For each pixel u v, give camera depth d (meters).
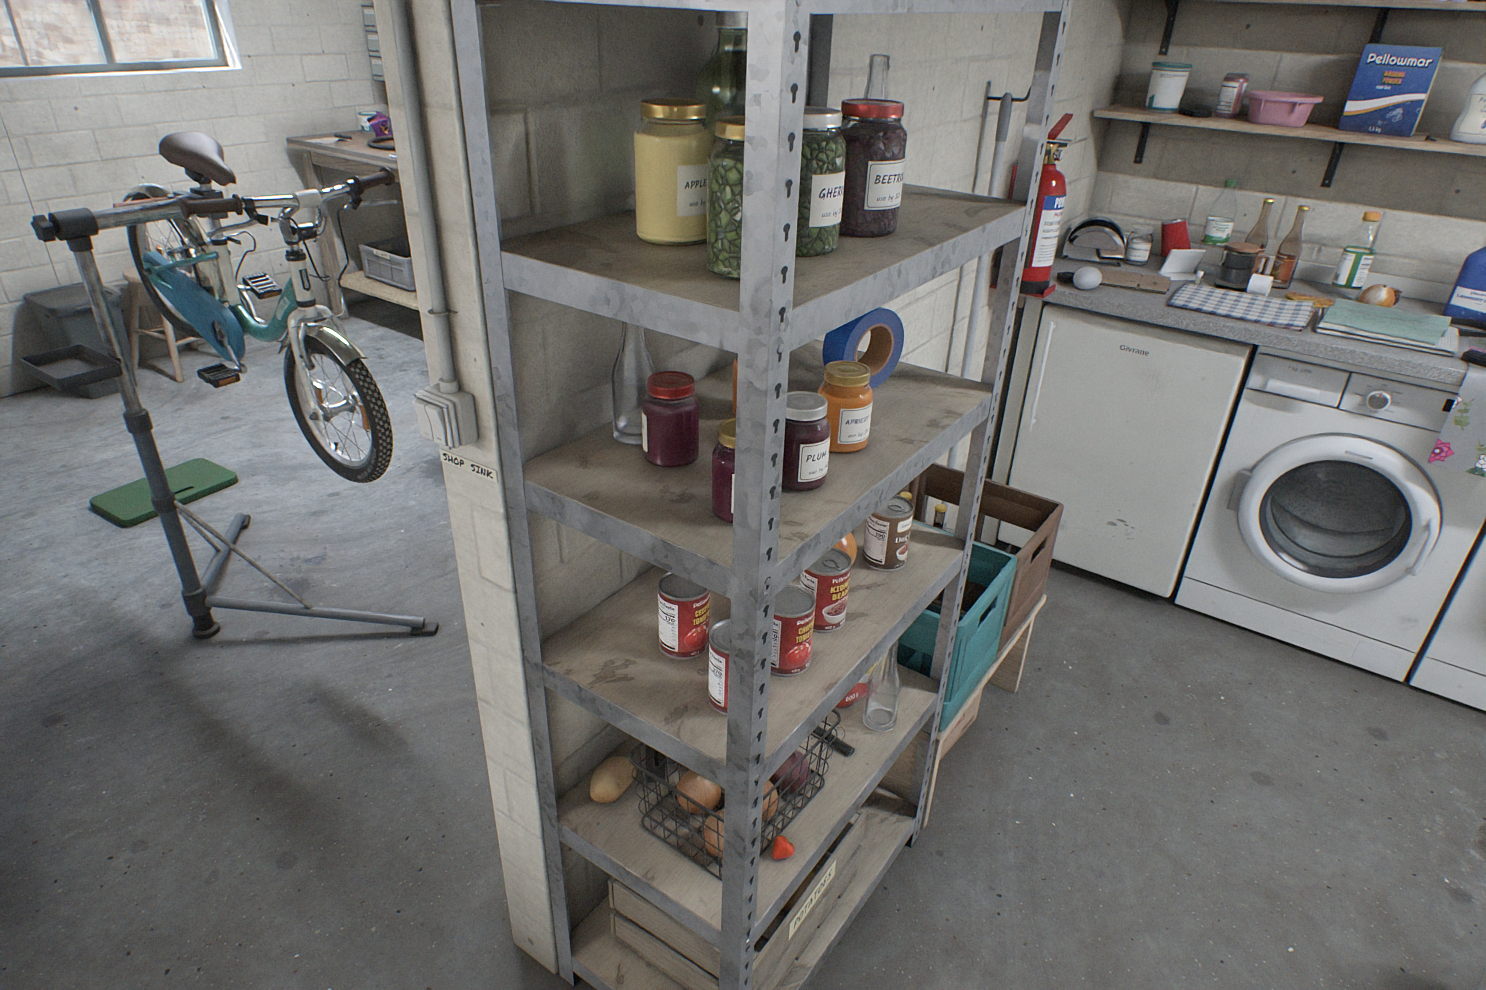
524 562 1.234
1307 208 2.552
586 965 1.637
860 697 1.744
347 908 1.821
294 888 1.857
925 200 1.332
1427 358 2.175
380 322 4.826
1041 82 1.273
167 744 2.186
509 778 1.500
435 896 1.851
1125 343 2.549
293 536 2.997
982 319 2.508
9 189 3.658
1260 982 1.746
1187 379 2.491
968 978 1.734
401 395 4.012
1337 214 2.654
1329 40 2.511
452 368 1.130
